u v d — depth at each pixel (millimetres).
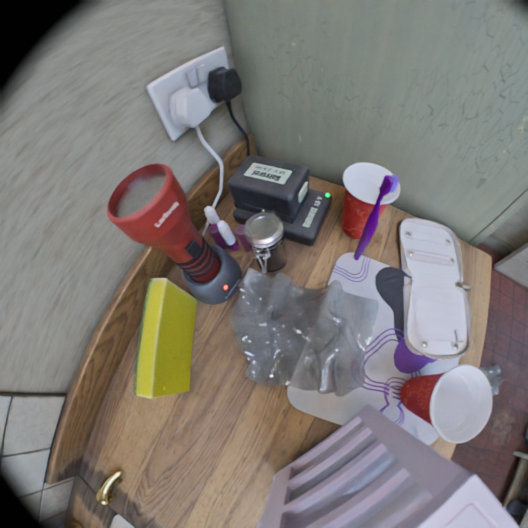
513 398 994
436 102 198
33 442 124
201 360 286
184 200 170
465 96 171
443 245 356
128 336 282
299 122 318
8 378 105
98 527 154
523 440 872
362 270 334
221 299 306
